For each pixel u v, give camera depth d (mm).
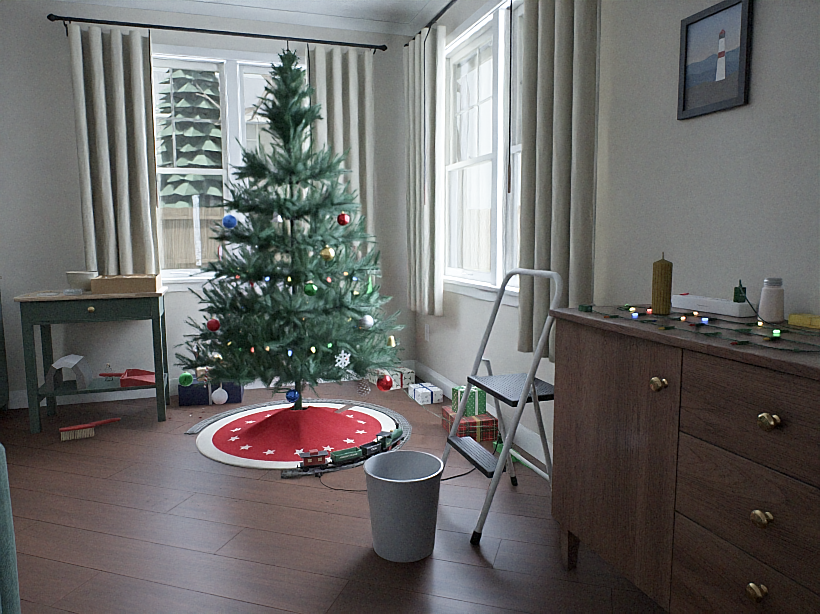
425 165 3415
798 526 1016
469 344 3378
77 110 3327
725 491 1163
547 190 2256
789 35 1442
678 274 1828
